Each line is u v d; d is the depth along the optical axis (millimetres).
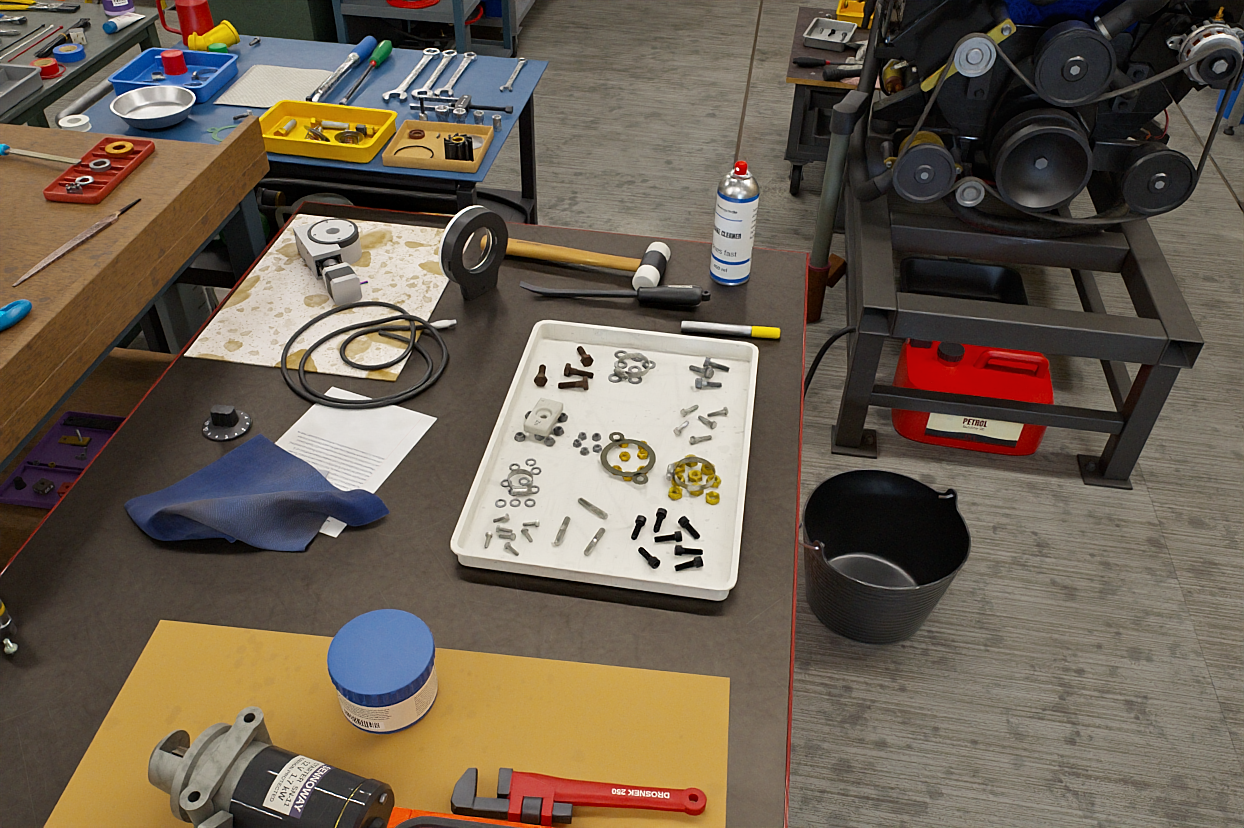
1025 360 2508
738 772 995
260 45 2249
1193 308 3077
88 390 1972
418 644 1006
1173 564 2287
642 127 3941
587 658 1093
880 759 1899
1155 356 2209
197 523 1223
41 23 2317
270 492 1253
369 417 1383
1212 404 2727
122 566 1174
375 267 1663
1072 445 2587
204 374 1445
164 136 1900
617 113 4033
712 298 1623
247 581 1161
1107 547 2322
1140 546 2327
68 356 1309
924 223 2527
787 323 1576
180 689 1046
